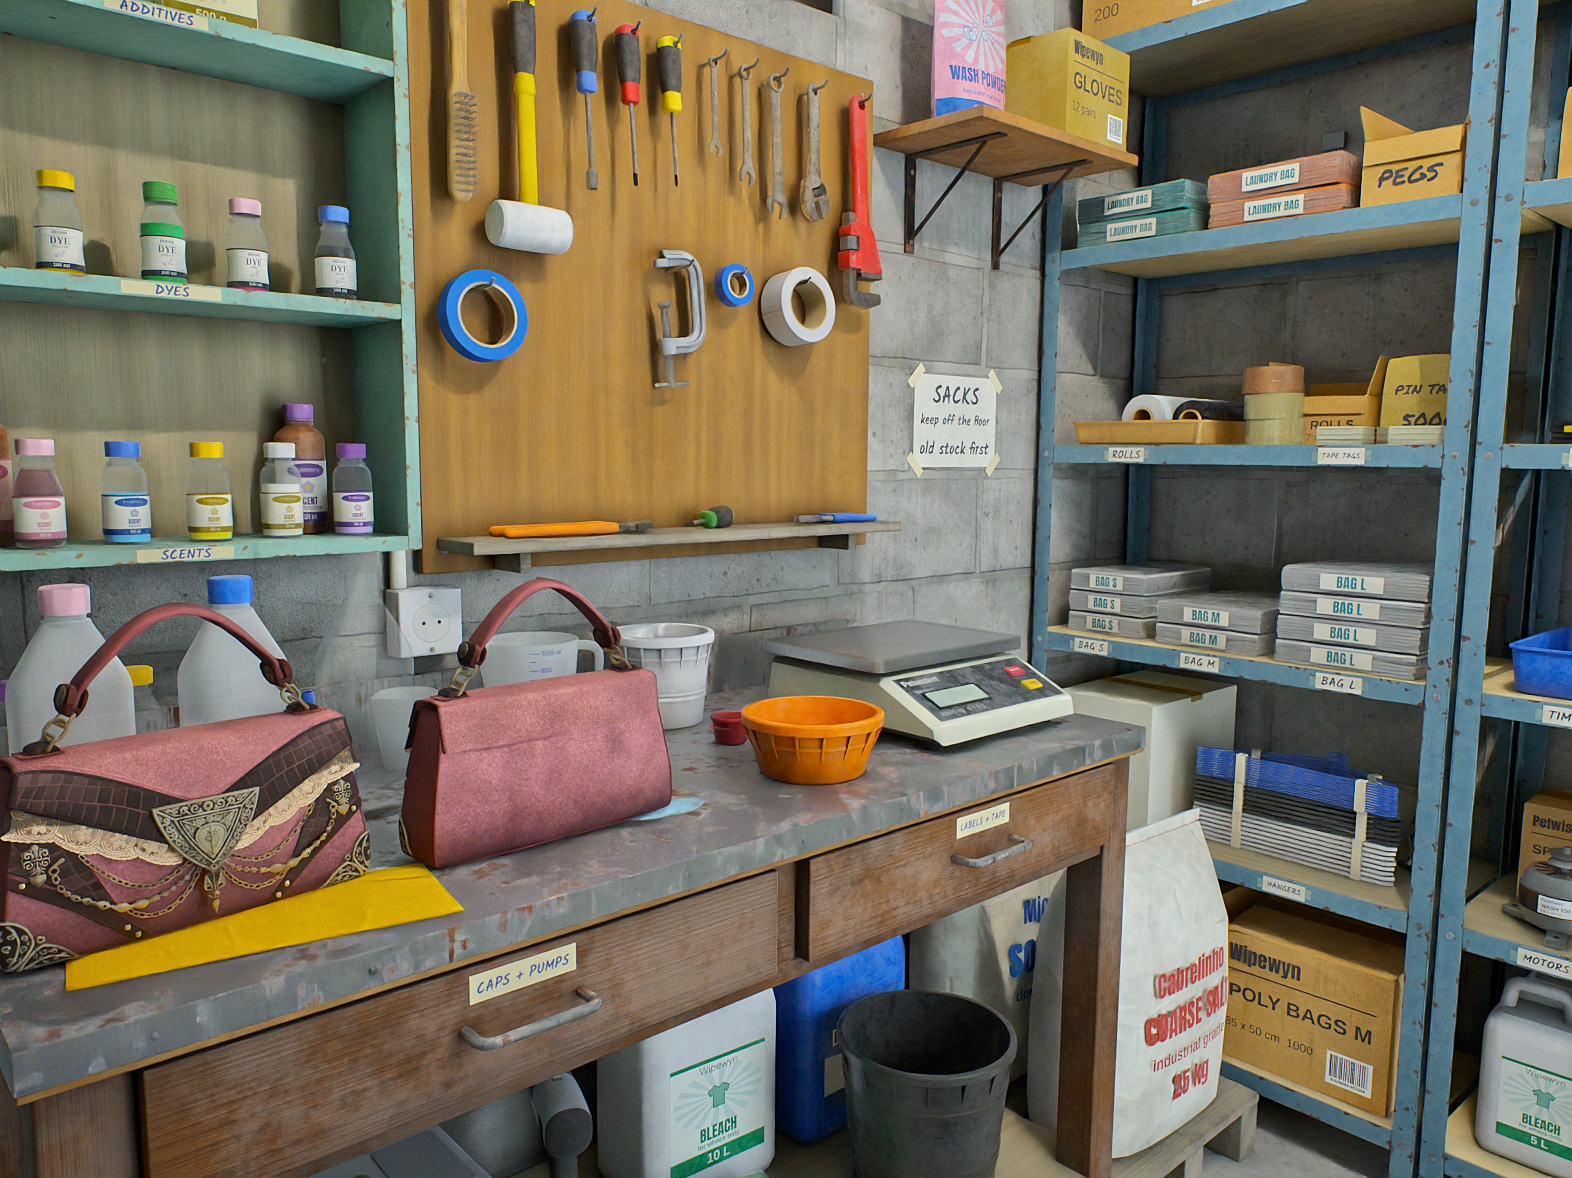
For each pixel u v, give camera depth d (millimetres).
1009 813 1416
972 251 2165
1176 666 2149
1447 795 1843
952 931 2007
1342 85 2225
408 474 1308
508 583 1574
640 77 1564
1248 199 2009
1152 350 2547
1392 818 1976
